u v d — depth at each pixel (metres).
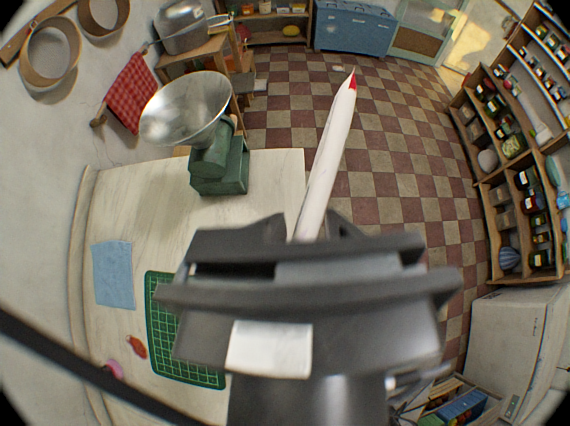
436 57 1.687
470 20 0.958
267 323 0.050
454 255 1.217
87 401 0.226
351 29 1.461
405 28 1.408
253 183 0.484
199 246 0.071
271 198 0.473
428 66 1.864
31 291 0.204
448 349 1.006
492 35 0.948
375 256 0.060
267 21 1.685
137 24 0.499
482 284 1.126
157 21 0.535
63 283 0.340
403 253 0.060
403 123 1.543
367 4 1.336
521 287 0.795
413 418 0.335
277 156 0.502
